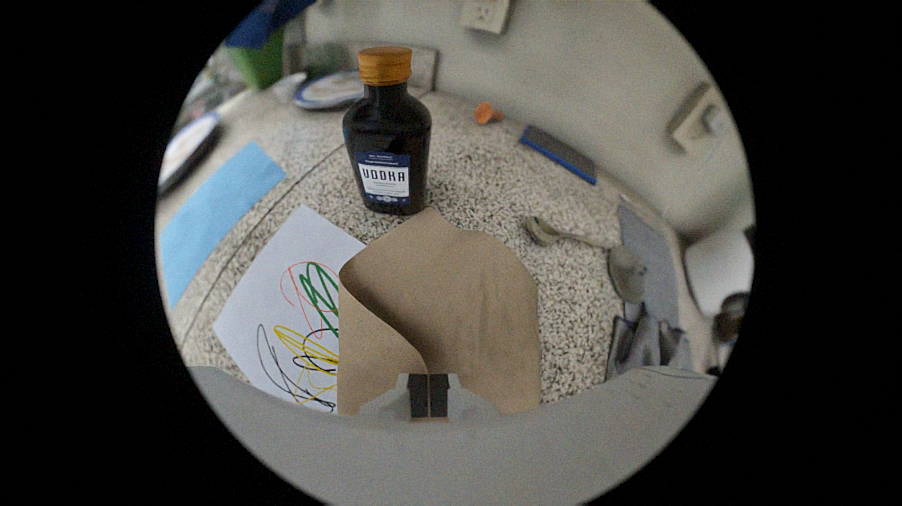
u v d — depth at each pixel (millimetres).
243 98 294
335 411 94
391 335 97
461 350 119
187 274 96
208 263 113
